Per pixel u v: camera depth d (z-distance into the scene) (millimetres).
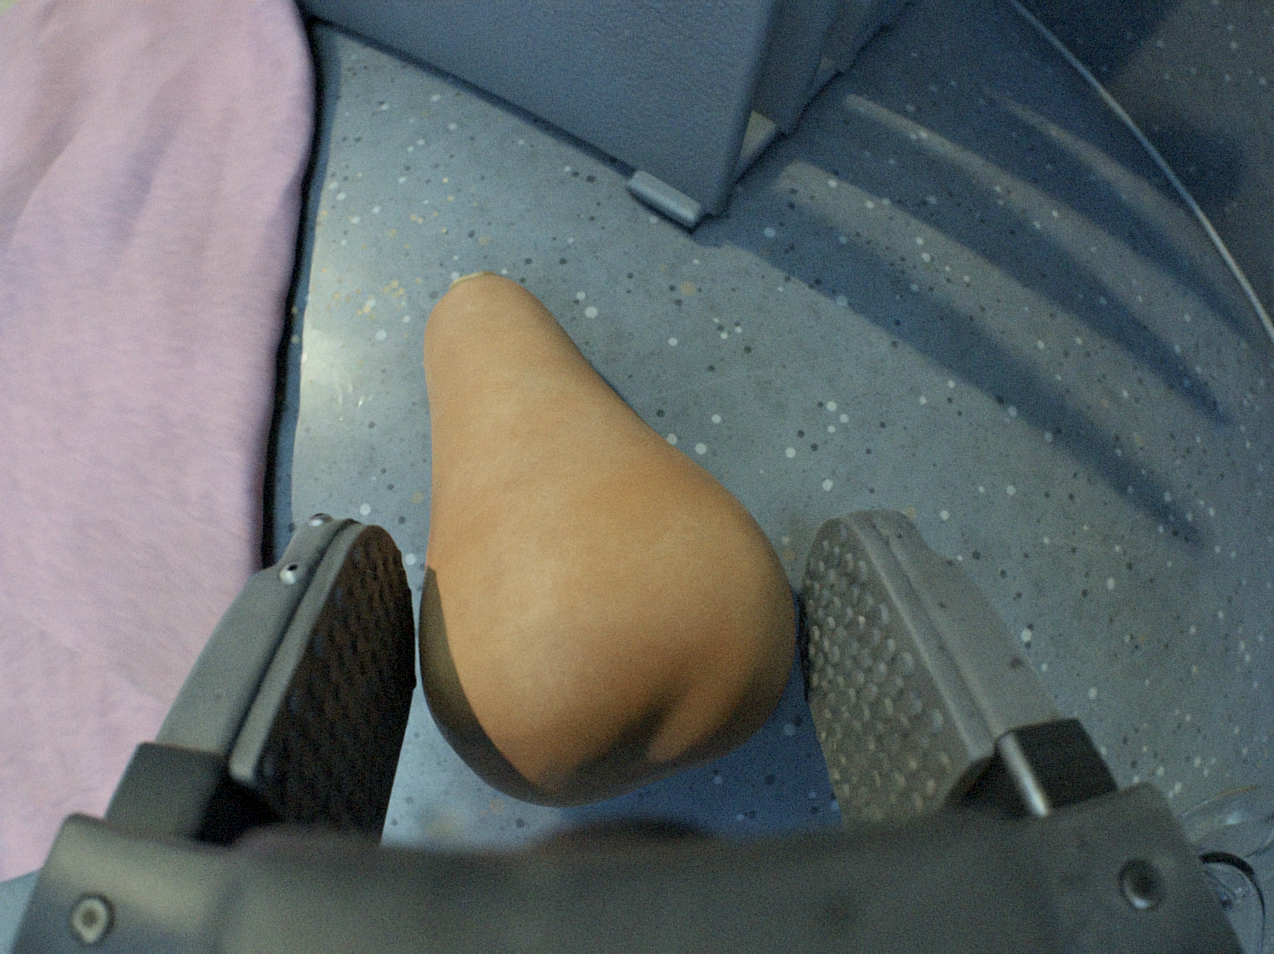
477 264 165
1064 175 186
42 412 147
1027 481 158
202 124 169
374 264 164
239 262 154
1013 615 150
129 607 137
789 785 139
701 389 159
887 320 167
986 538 154
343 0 163
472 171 172
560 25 129
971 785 55
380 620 87
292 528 147
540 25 133
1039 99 195
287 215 158
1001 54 200
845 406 160
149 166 160
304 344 158
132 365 151
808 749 141
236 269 153
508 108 178
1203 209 185
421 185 171
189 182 165
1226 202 172
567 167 174
